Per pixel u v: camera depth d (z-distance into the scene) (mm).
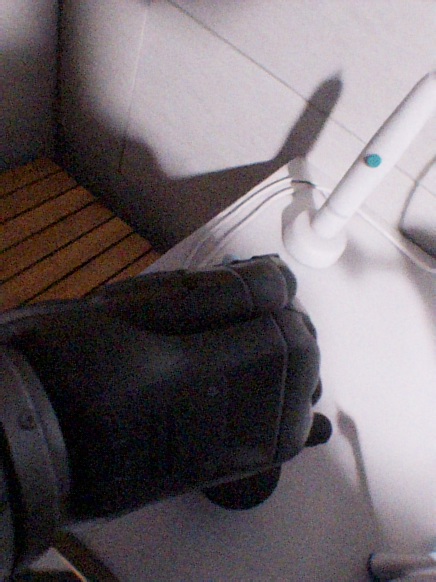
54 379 93
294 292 135
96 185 806
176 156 641
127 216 804
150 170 693
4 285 590
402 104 300
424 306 433
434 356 397
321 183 496
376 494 298
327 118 474
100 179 788
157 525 241
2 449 77
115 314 107
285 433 137
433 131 418
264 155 549
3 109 654
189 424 112
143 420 102
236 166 586
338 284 407
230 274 124
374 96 432
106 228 708
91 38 608
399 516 294
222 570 239
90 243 680
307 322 140
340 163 494
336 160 495
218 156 594
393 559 252
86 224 699
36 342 95
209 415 115
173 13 510
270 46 465
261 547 253
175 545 238
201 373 112
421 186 456
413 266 466
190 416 111
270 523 263
